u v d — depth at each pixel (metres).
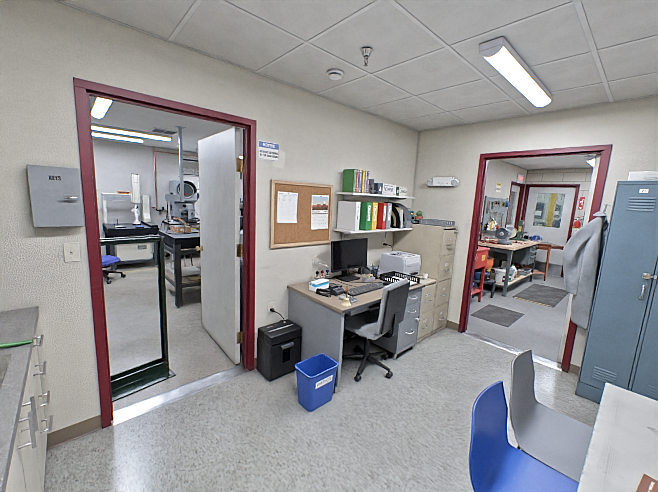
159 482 1.589
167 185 6.831
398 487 1.629
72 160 1.638
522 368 1.595
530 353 1.634
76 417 1.826
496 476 1.223
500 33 1.596
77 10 1.564
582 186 6.500
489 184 5.763
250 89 2.260
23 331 1.336
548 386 2.624
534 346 3.369
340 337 2.287
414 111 3.047
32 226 1.570
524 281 6.309
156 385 2.373
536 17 1.447
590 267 2.437
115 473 1.627
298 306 2.681
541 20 1.468
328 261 3.101
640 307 2.200
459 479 1.694
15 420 0.838
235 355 2.680
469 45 1.731
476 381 2.644
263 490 1.575
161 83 1.866
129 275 5.308
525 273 5.961
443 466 1.773
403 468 1.746
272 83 2.375
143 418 2.026
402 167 3.739
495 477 1.218
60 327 1.710
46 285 1.643
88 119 1.678
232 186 2.476
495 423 1.311
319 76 2.284
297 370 2.192
